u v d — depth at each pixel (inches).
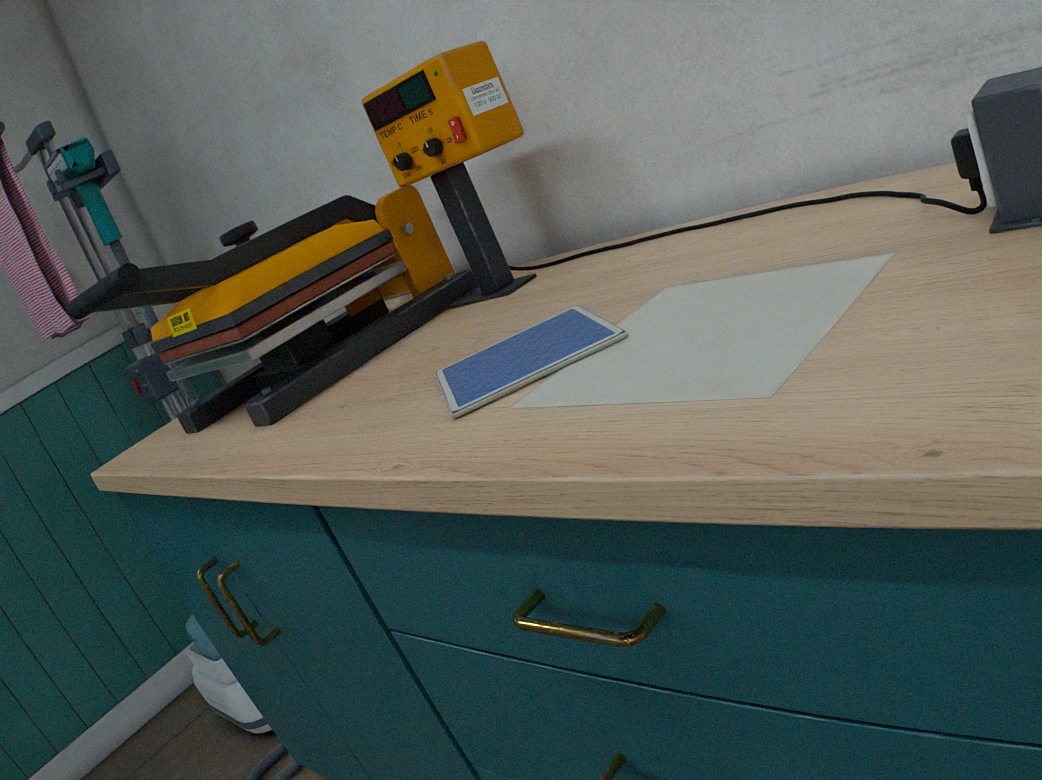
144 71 71.92
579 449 22.40
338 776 54.64
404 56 52.21
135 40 70.32
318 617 39.62
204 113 69.24
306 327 42.54
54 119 79.14
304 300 42.62
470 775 38.65
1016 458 13.73
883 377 18.79
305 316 42.56
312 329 47.26
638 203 47.51
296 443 35.52
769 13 36.98
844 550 17.78
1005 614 15.87
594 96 45.45
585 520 22.83
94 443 81.39
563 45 44.83
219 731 75.69
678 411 21.99
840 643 19.27
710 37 39.48
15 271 63.76
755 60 38.73
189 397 63.56
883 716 19.59
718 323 27.12
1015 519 13.89
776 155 40.78
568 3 43.17
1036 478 13.25
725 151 42.42
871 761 20.72
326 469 30.20
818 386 19.83
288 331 41.74
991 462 13.98
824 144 38.89
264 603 43.82
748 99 40.08
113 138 82.04
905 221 29.07
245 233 45.24
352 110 57.79
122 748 79.28
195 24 63.65
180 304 45.25
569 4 43.17
